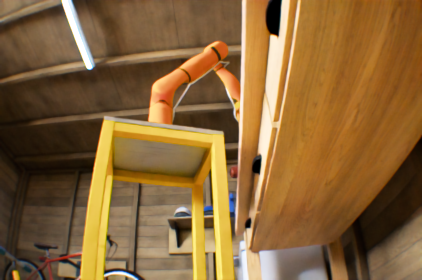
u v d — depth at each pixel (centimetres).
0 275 257.9
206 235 306.3
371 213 137.2
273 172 88.1
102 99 269.2
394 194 114.8
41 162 350.9
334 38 50.5
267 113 77.9
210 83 260.6
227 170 355.4
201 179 119.0
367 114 68.0
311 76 58.1
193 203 118.5
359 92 61.9
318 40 50.9
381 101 64.3
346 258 167.4
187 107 279.6
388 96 62.8
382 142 78.1
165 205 333.7
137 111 280.5
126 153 108.8
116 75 247.3
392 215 115.8
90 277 65.6
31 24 194.4
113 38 216.7
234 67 247.0
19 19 187.6
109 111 282.9
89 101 270.1
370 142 77.8
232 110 279.3
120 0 190.9
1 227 290.3
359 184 98.6
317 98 63.3
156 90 121.5
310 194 101.9
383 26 47.3
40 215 329.9
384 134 75.0
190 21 209.7
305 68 56.4
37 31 201.0
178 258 298.2
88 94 262.8
